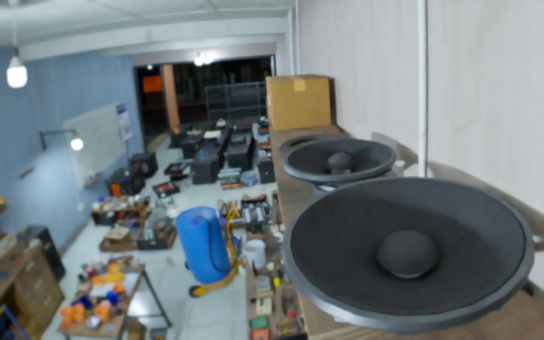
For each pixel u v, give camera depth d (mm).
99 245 3043
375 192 510
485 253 353
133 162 5683
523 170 429
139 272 1954
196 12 2685
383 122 945
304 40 2415
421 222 463
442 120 632
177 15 2725
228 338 2234
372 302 267
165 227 3813
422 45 647
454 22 558
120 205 3857
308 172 669
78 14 1711
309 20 2116
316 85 1421
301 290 267
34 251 1676
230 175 5743
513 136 445
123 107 5906
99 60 4799
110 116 5220
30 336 1138
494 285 264
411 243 375
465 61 541
